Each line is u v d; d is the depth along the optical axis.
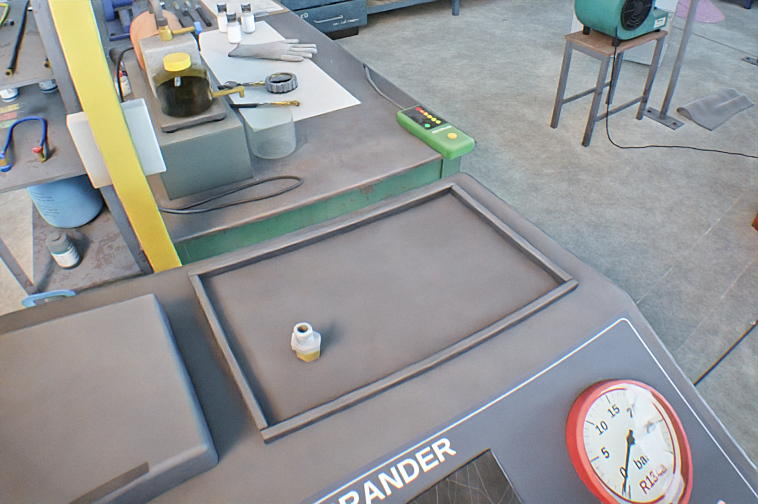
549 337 0.351
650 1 2.037
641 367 0.340
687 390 0.332
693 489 0.287
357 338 0.361
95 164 0.603
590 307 0.375
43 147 1.352
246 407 0.300
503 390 0.315
